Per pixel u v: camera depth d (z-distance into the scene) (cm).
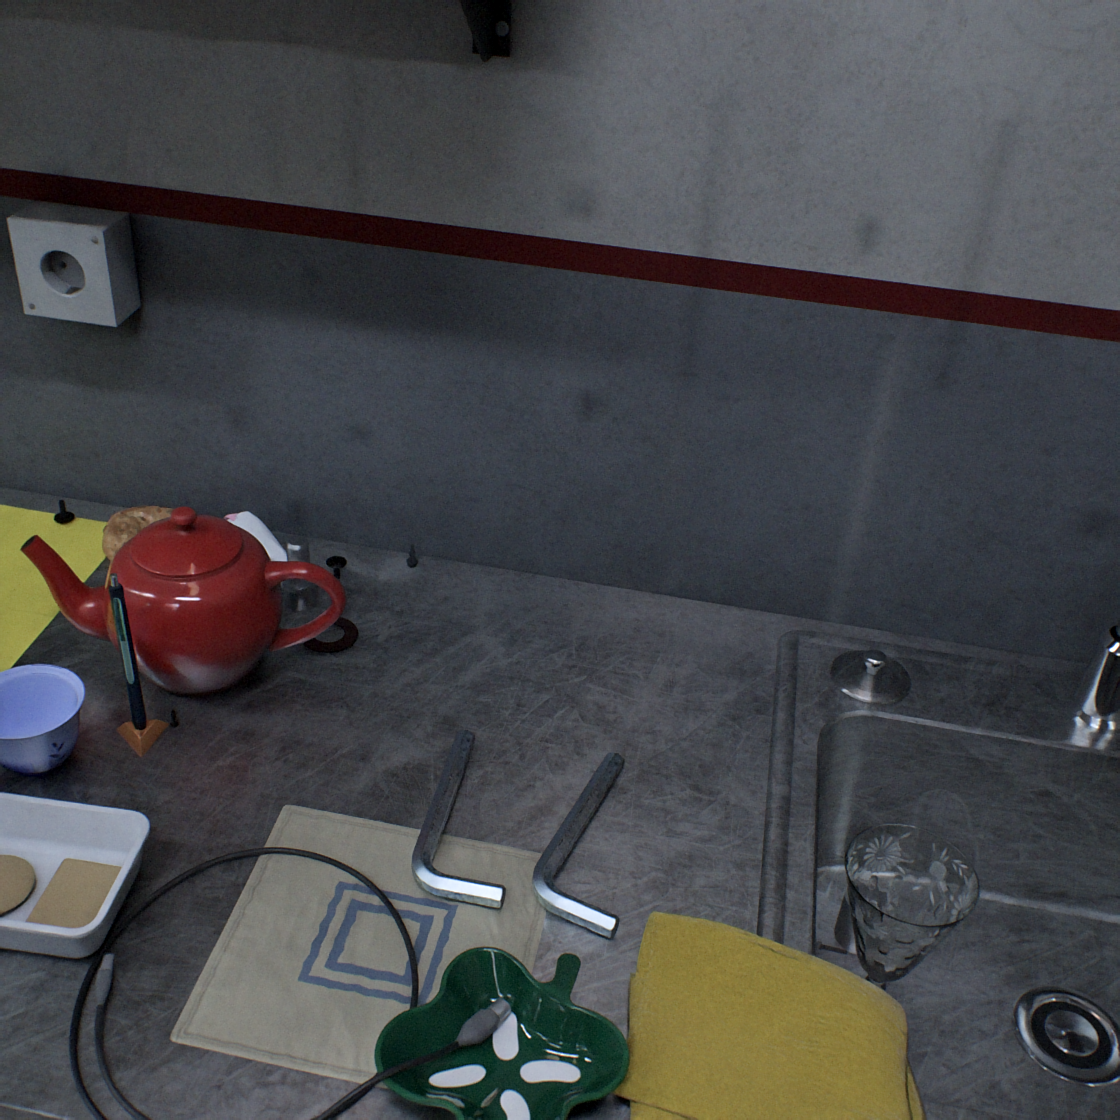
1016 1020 101.8
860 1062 75.3
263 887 87.1
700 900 88.4
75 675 95.2
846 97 91.1
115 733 98.7
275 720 100.9
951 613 113.4
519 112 96.3
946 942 107.9
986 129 90.5
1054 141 90.0
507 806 94.7
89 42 99.9
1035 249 94.4
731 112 93.3
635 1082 74.6
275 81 98.7
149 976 80.8
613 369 106.6
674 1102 73.7
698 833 93.6
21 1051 76.0
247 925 84.4
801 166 94.4
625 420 109.1
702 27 90.4
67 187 107.3
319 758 97.7
